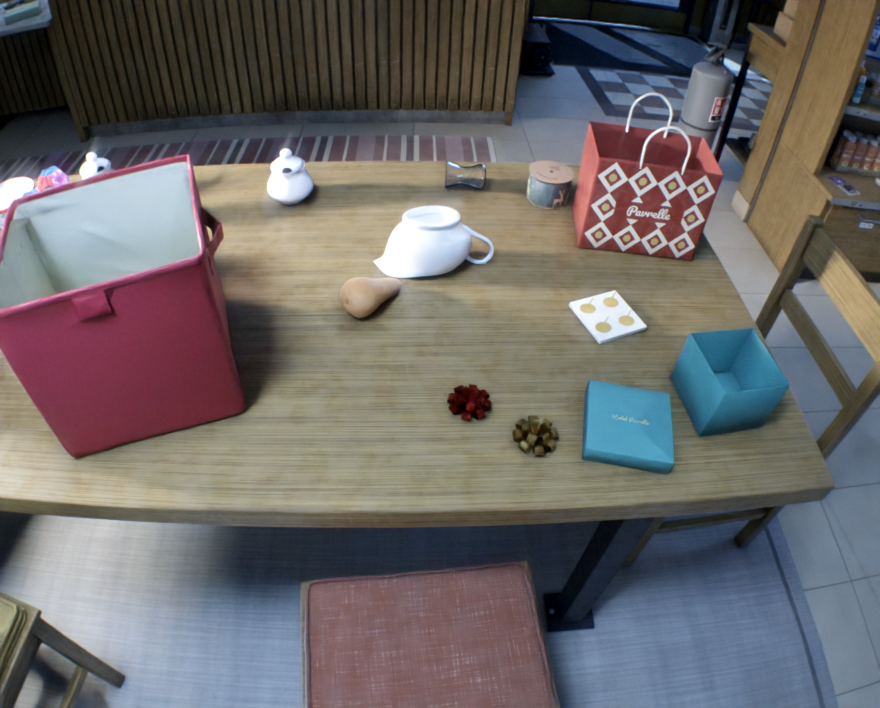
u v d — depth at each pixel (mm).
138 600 1355
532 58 3685
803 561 1463
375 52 2828
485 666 855
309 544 1493
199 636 1307
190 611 1348
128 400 736
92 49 2671
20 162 2926
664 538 1522
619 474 788
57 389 676
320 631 888
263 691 1229
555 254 1124
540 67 3799
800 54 2030
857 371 1977
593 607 1391
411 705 810
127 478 758
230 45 2747
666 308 1028
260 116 3110
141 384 726
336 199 1236
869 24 1605
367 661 855
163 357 710
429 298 1025
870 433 1773
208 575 1418
